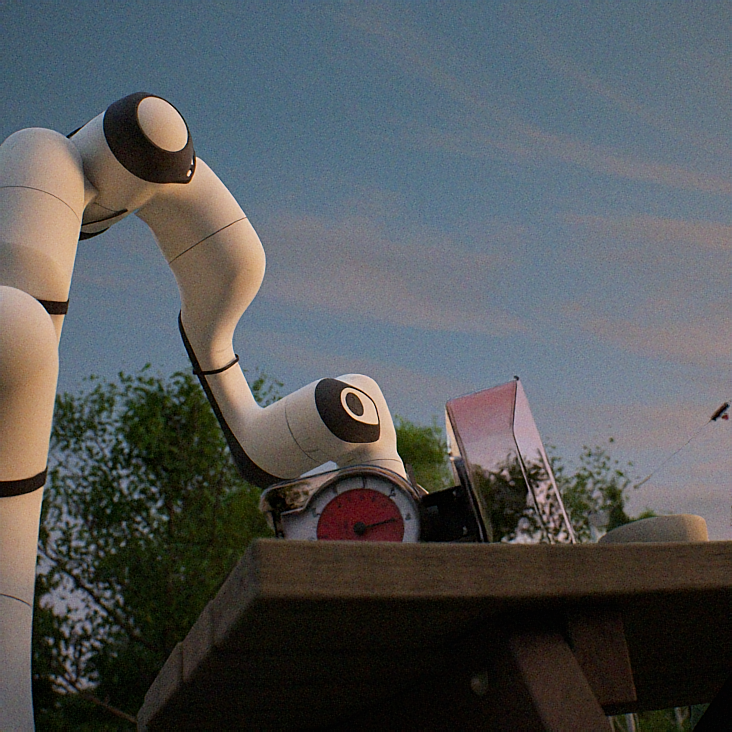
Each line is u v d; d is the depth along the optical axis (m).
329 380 1.094
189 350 1.086
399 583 0.534
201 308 1.050
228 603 0.561
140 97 0.933
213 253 1.026
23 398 0.678
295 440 1.066
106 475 17.686
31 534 0.685
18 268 0.787
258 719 0.903
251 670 0.667
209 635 0.608
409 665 0.711
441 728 0.735
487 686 0.577
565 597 0.575
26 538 0.675
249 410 1.118
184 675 0.696
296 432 1.063
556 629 0.584
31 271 0.795
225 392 1.093
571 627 0.581
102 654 16.121
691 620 0.708
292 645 0.602
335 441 1.061
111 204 0.960
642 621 0.679
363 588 0.523
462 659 0.617
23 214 0.809
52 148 0.871
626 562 0.606
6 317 0.671
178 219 1.019
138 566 19.243
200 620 0.645
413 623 0.581
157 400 18.886
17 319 0.676
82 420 18.257
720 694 1.006
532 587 0.568
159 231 1.030
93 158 0.927
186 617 15.701
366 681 0.756
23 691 0.614
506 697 0.552
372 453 1.118
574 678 0.547
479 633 0.599
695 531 0.752
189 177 0.991
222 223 1.035
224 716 0.867
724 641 0.832
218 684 0.708
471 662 0.604
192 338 1.076
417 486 1.146
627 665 0.580
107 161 0.923
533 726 0.517
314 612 0.529
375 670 0.715
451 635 0.628
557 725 0.507
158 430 16.624
